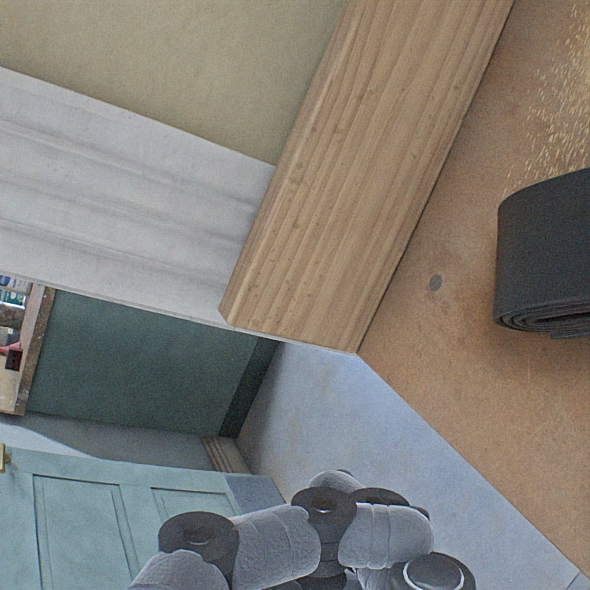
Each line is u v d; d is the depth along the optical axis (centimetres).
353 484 20.2
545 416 20.5
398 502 19.1
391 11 24.1
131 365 189.3
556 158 22.8
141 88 25.7
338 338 30.5
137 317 183.3
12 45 22.3
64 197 24.9
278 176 26.2
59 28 22.9
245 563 14.3
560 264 16.2
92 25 23.5
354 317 30.3
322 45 28.5
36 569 111.5
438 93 26.9
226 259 29.2
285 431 194.5
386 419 153.0
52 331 172.5
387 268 30.0
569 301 15.6
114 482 154.3
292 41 27.7
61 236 25.6
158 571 12.8
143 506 150.1
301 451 183.5
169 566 13.0
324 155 25.8
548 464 19.8
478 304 24.9
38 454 150.0
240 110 28.2
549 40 24.2
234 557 14.2
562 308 16.6
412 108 26.7
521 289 17.1
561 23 23.7
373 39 24.4
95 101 23.7
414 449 141.2
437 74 26.5
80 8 22.9
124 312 180.6
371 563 15.8
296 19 27.3
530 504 20.0
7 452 144.1
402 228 29.3
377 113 26.0
